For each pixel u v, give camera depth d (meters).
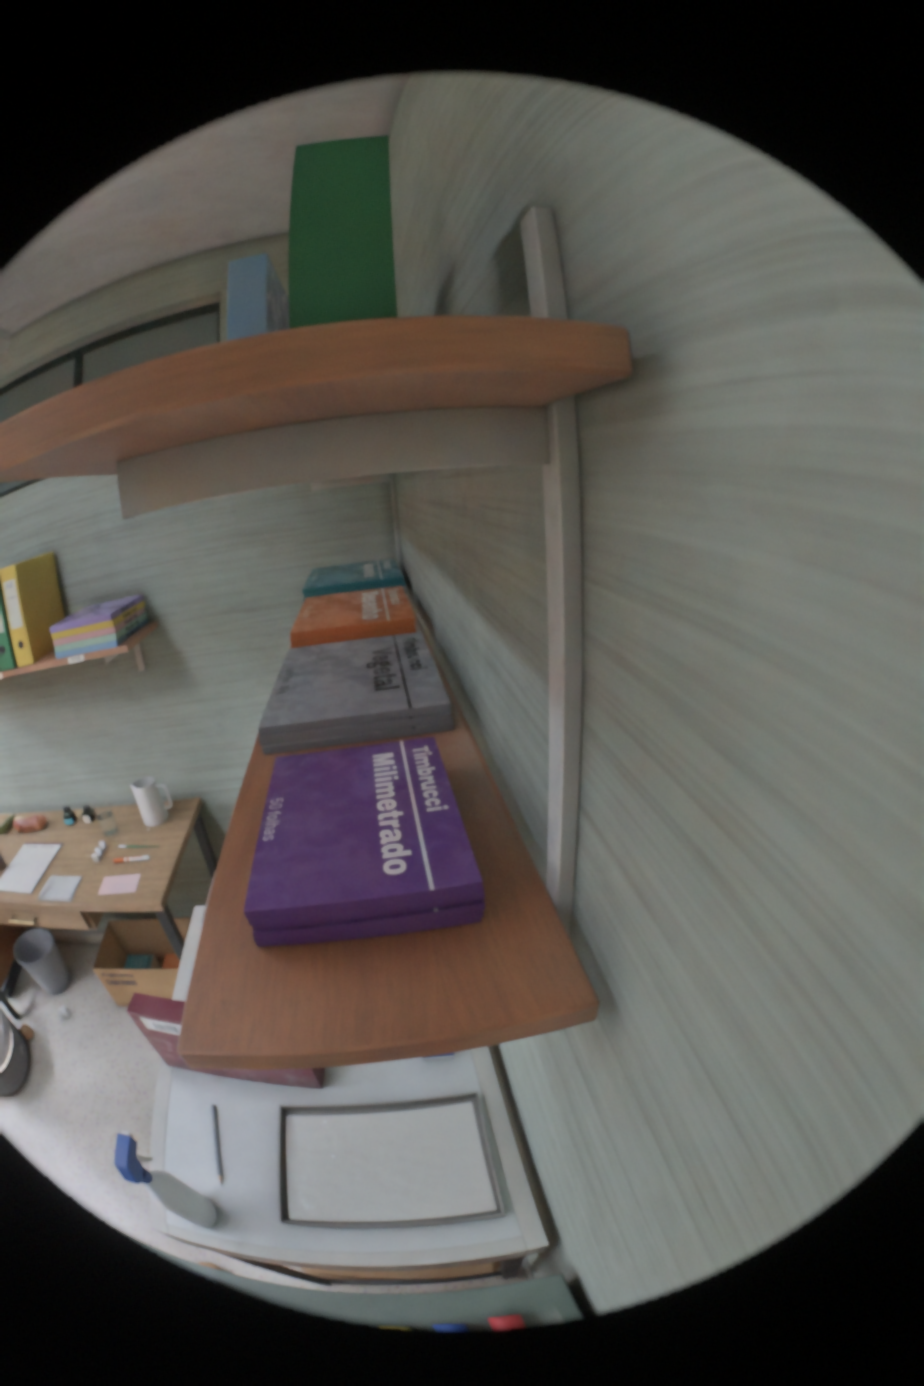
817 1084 0.109
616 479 0.221
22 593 1.284
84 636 1.360
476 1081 0.751
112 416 0.136
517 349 0.153
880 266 0.051
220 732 1.849
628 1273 0.215
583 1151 0.363
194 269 1.236
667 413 0.169
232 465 0.236
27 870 1.421
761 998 0.149
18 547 1.450
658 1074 0.228
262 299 0.405
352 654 0.802
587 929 0.333
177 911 2.093
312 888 0.334
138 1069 1.473
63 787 1.800
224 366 0.139
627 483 0.212
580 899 0.343
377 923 0.331
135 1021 0.682
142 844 1.619
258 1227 0.452
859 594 0.103
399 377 0.157
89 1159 0.959
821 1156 0.090
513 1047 0.679
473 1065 0.782
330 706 0.626
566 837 0.336
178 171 0.604
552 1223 0.507
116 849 1.587
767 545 0.135
